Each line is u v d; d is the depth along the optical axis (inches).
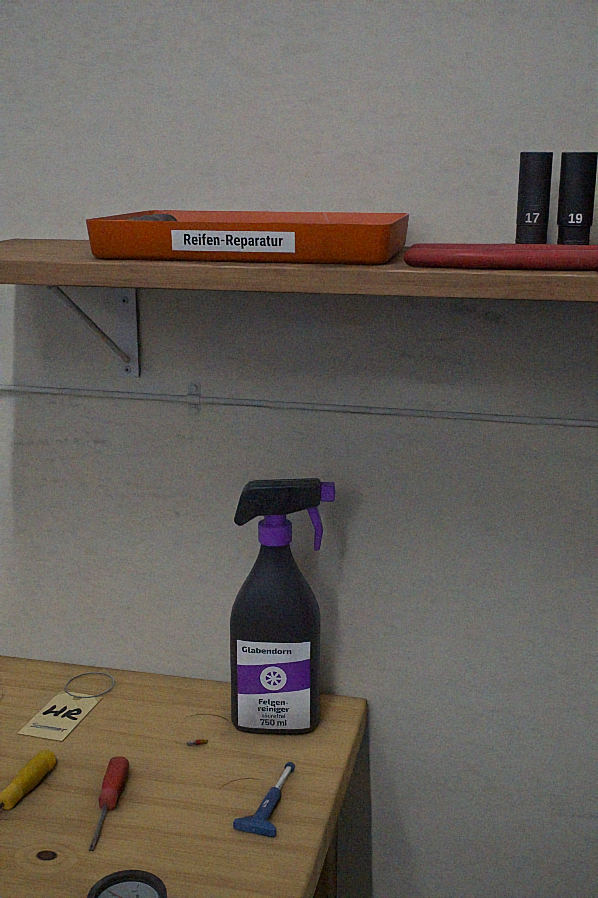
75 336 42.44
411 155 37.52
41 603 46.26
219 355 41.23
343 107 37.62
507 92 36.22
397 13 36.36
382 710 43.76
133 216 36.89
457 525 40.83
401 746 44.01
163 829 34.95
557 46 35.47
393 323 39.29
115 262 32.12
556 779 42.76
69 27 39.14
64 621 46.23
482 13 35.73
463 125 36.84
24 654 47.20
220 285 31.46
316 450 41.35
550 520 39.92
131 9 38.43
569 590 40.49
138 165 39.94
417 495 40.88
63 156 40.53
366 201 38.32
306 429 41.22
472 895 45.14
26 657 47.22
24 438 44.24
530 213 34.36
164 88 38.93
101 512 44.34
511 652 41.73
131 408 42.72
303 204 38.88
